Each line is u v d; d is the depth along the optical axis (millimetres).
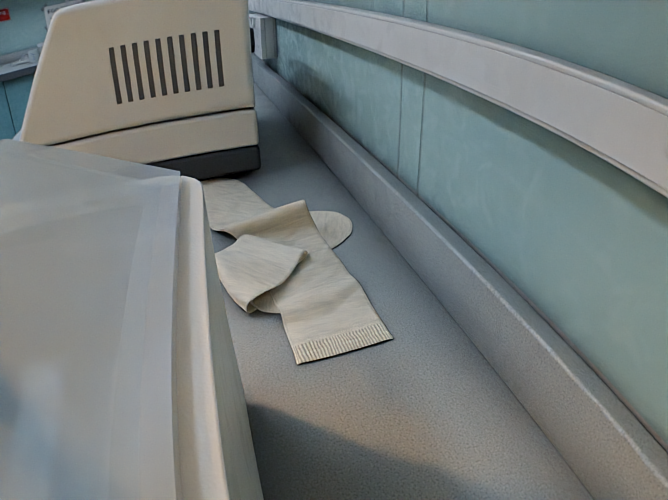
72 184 528
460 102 336
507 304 301
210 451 97
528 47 250
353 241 480
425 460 268
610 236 223
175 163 566
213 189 585
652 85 175
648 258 200
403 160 453
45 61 439
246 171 635
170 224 183
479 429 286
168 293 146
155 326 132
